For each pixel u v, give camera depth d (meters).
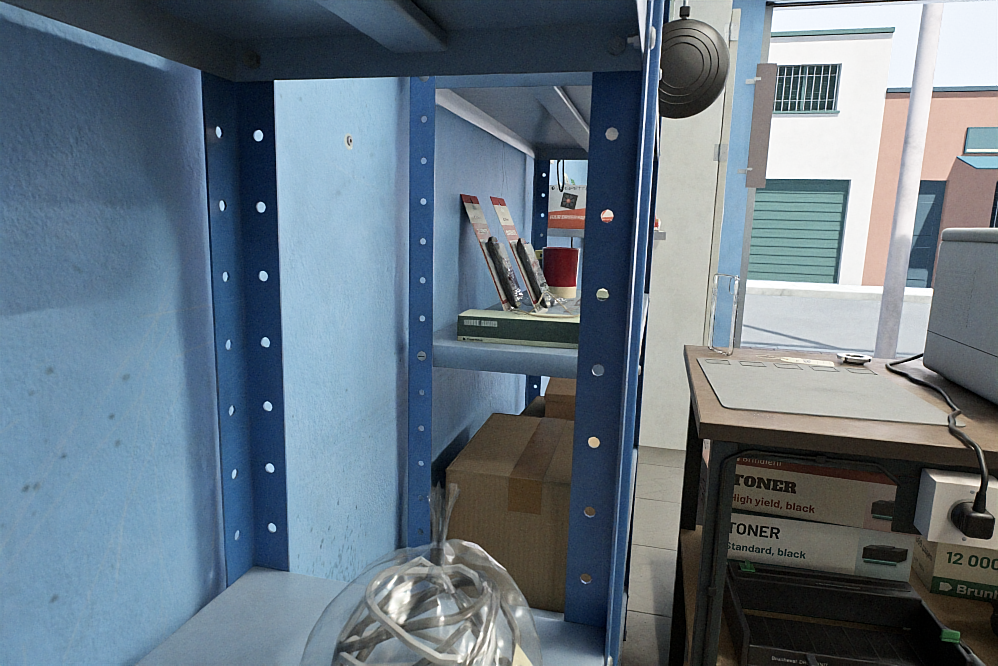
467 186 1.112
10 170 0.333
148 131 0.420
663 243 3.056
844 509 1.127
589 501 0.450
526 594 0.932
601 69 0.400
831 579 1.033
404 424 0.902
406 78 0.823
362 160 0.719
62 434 0.374
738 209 3.994
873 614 1.004
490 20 0.397
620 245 0.416
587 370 0.435
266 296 0.488
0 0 0.299
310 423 0.649
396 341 0.852
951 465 0.762
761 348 6.046
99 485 0.402
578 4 0.364
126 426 0.419
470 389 1.223
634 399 0.776
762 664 0.914
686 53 1.303
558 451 1.019
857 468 0.789
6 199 0.332
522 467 0.945
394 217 0.817
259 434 0.510
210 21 0.416
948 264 1.060
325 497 0.691
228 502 0.494
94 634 0.406
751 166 3.917
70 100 0.363
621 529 0.806
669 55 1.312
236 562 0.509
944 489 0.727
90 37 0.373
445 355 0.830
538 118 1.142
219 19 0.412
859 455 0.786
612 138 1.370
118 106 0.395
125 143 0.402
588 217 0.419
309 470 0.654
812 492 1.139
